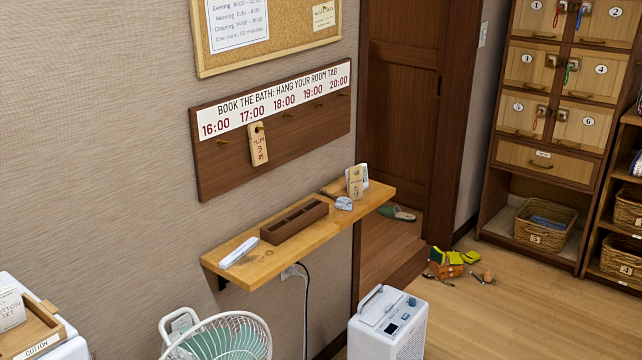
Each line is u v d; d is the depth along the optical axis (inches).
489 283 110.86
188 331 46.09
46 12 41.06
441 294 107.72
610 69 94.93
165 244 56.60
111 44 45.70
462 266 111.82
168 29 49.51
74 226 47.90
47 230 46.07
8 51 39.82
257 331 73.91
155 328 58.99
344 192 74.48
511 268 115.46
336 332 91.88
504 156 113.00
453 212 117.27
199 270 61.66
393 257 119.15
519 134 107.82
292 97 64.53
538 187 126.98
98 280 51.48
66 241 47.73
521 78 105.22
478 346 95.05
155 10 47.96
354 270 89.85
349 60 71.33
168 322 60.25
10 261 44.43
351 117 76.72
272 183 67.29
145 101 49.78
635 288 105.53
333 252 83.57
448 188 114.92
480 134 117.23
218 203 60.92
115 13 45.21
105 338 54.14
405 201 138.81
